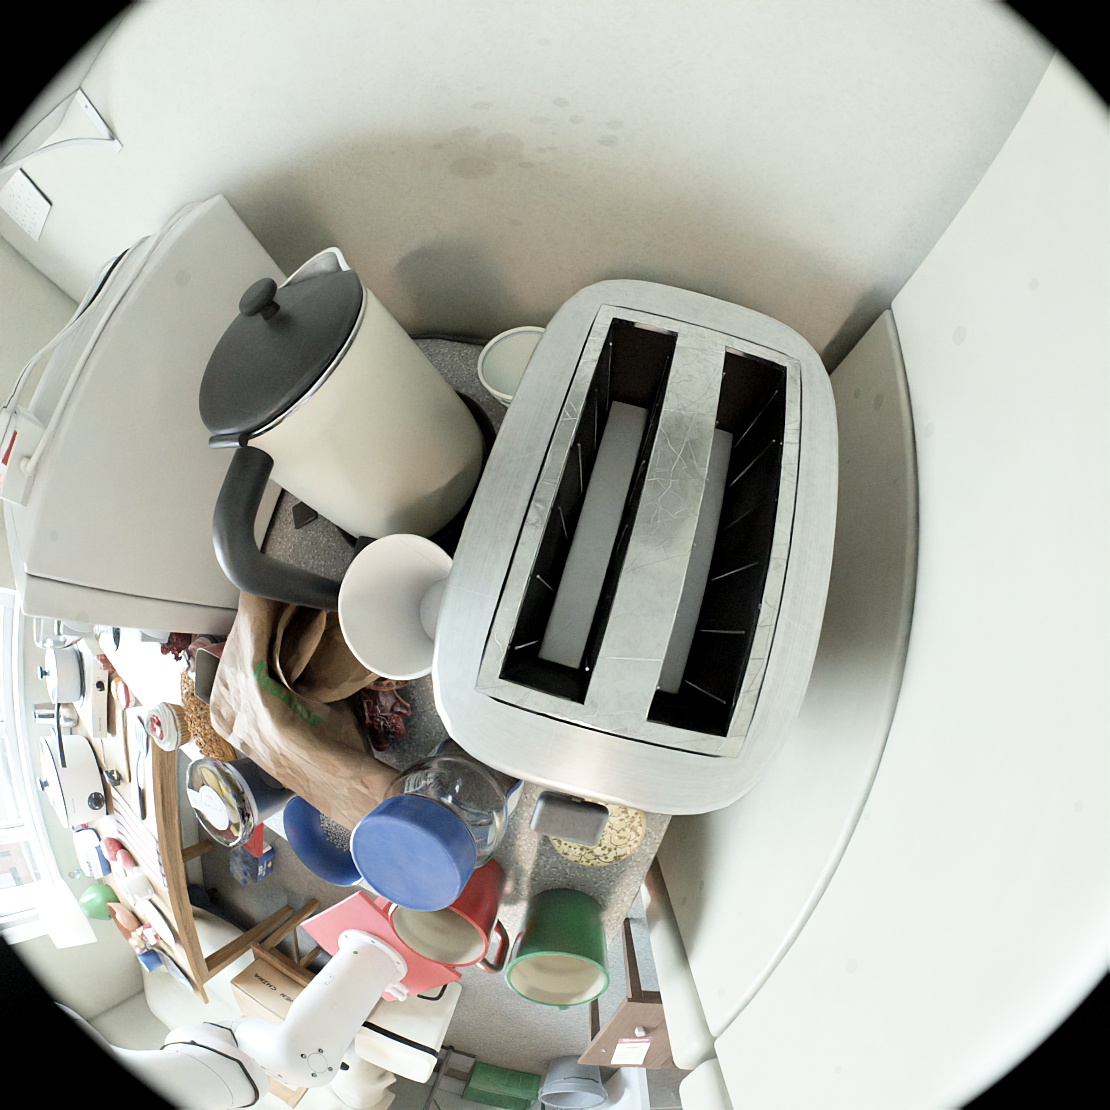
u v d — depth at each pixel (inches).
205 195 8.06
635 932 36.98
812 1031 1.99
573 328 6.61
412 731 12.19
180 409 7.97
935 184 4.09
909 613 5.98
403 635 11.04
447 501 11.51
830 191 6.27
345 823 9.20
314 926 13.60
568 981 7.44
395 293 16.04
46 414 4.47
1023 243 2.20
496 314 16.58
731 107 5.10
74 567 4.90
